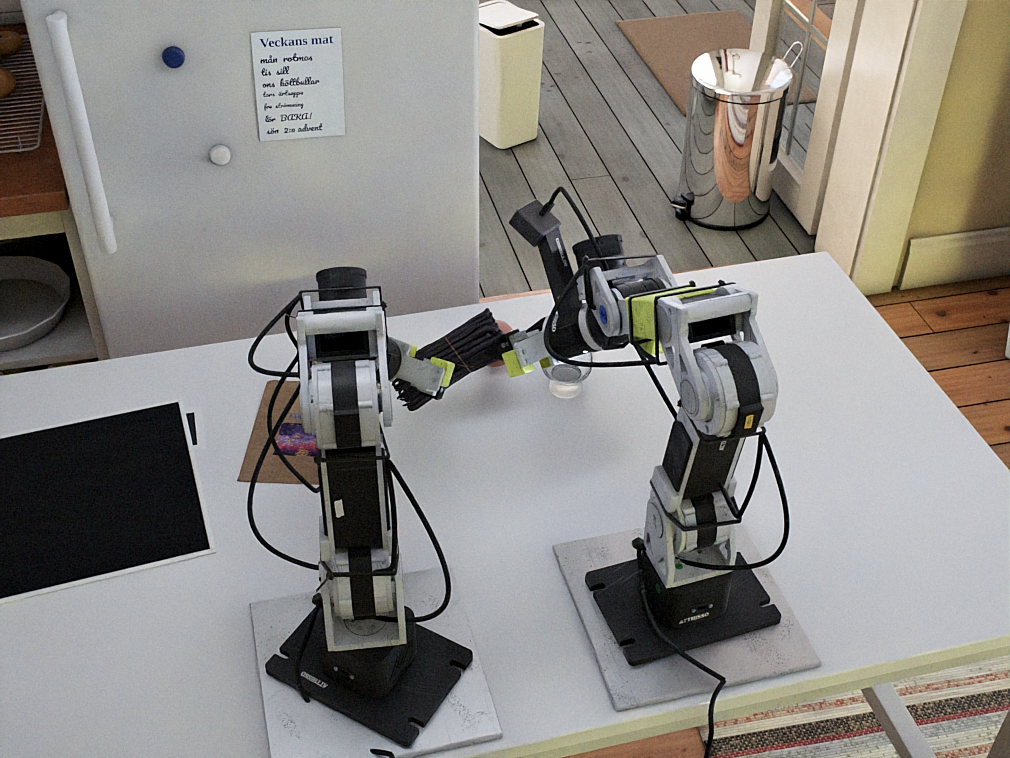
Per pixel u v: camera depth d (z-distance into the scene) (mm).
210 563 1395
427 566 1393
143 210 1737
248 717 1238
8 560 1393
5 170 1766
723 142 3092
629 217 3299
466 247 1904
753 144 3089
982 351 2860
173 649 1302
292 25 1616
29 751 1207
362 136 1742
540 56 3461
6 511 1452
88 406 1602
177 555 1400
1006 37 2665
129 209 1731
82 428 1564
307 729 1217
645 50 4072
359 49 1659
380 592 1167
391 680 1239
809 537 1429
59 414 1590
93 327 1923
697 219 3264
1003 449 2604
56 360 1970
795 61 3129
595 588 1354
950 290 3047
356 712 1222
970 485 1496
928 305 2998
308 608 1334
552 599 1357
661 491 1233
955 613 1344
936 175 2865
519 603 1352
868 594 1364
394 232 1856
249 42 1617
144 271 1800
